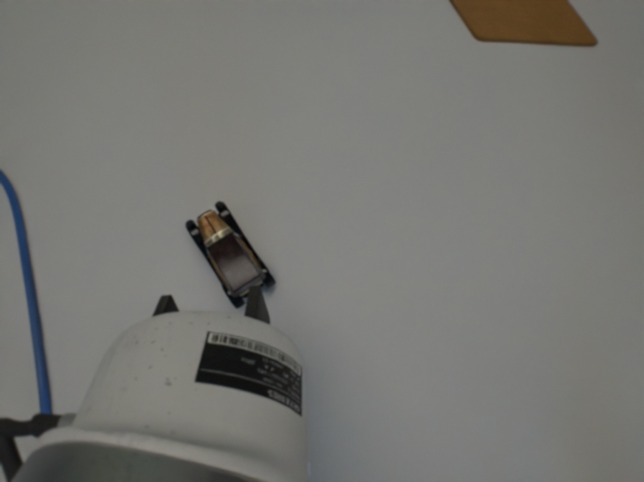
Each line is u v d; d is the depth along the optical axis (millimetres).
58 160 204
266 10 247
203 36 237
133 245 189
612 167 216
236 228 181
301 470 79
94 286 181
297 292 184
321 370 173
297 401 96
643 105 239
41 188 198
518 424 165
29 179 200
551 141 219
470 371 174
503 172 209
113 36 239
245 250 175
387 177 205
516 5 261
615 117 232
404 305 184
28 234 189
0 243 186
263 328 109
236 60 229
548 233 198
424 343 178
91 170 202
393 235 195
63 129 212
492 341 179
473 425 165
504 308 184
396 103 221
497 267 191
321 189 201
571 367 174
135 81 224
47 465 53
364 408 168
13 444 99
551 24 256
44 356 168
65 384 164
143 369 88
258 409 84
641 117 234
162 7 249
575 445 160
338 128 214
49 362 167
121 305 179
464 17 248
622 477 155
